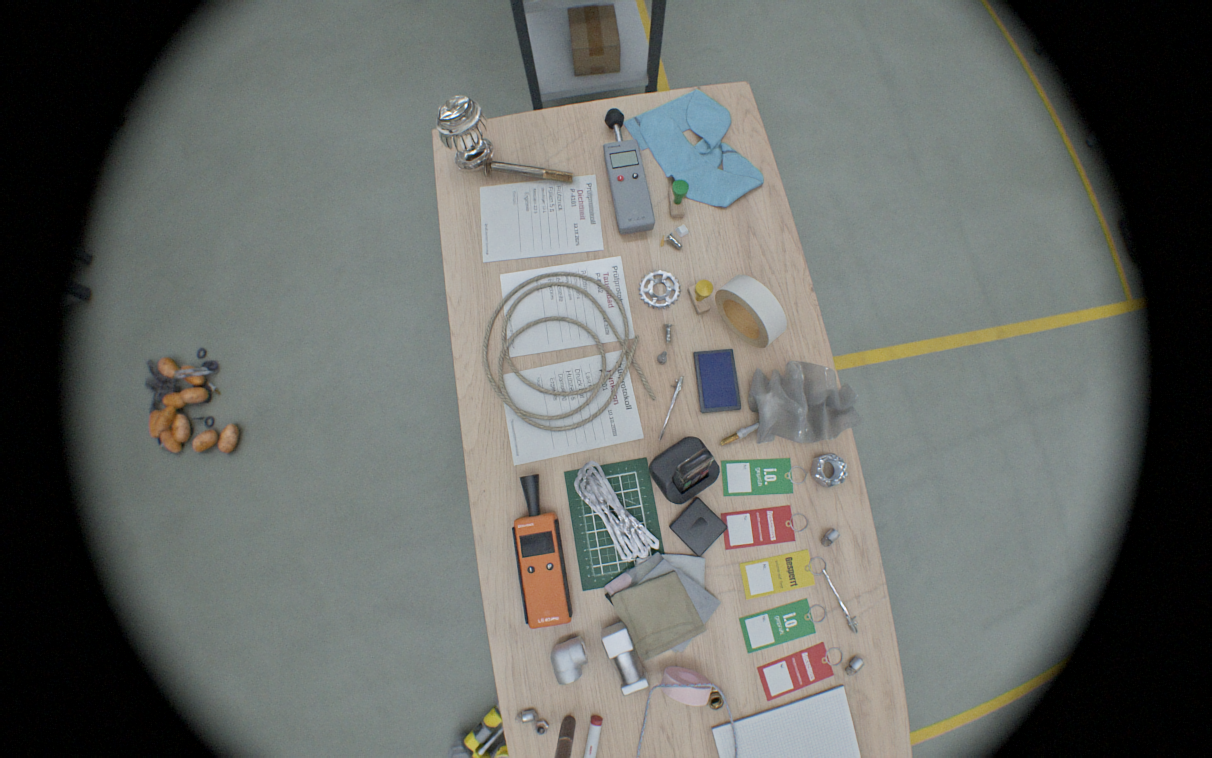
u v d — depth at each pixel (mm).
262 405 1689
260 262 1808
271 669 1496
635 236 817
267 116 1959
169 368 1665
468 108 735
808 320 781
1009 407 1630
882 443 1617
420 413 1672
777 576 701
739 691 668
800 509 720
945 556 1532
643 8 2024
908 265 1749
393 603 1542
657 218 823
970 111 1896
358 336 1734
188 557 1577
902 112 1893
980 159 1844
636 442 746
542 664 683
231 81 2018
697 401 757
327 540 1587
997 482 1577
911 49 1968
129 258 1838
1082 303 1707
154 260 1829
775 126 1881
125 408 1698
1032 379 1649
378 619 1532
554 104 1921
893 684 662
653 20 1354
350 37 2038
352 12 2074
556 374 770
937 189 1815
